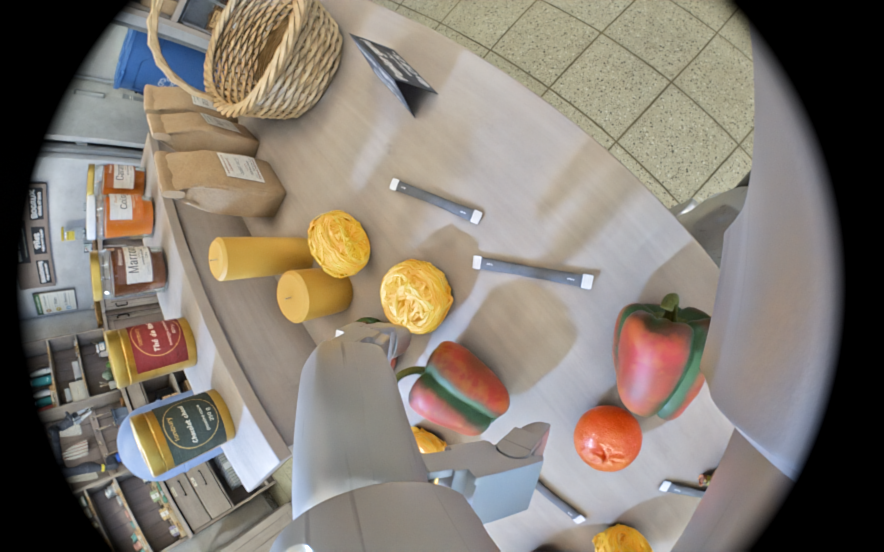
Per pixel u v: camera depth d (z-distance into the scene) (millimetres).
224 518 1839
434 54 269
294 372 348
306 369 107
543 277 245
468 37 957
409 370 261
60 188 1198
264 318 371
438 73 271
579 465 249
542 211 244
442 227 291
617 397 229
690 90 644
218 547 1627
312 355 112
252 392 284
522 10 843
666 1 599
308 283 298
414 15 1046
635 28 680
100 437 1473
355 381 93
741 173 611
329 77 332
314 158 366
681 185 715
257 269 311
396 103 298
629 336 171
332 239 279
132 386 1735
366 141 323
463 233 281
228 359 289
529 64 875
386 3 1100
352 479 63
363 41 249
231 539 1717
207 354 304
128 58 1165
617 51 729
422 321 276
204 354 310
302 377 107
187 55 1527
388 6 1098
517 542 290
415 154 295
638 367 164
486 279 276
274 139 407
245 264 293
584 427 213
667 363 149
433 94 277
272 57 389
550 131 230
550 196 239
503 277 268
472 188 271
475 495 88
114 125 1512
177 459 229
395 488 56
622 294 220
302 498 62
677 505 201
